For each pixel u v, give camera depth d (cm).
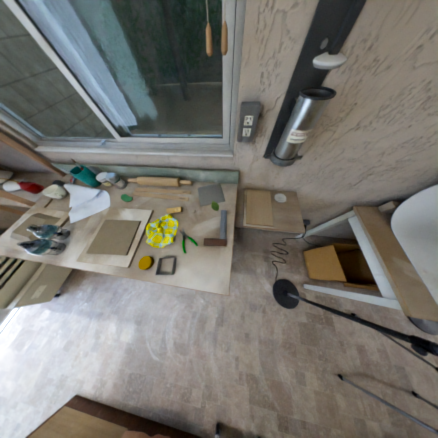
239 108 41.0
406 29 25.1
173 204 66.9
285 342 98.4
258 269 126.4
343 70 30.9
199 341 102.0
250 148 53.5
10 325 116.1
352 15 20.3
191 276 48.3
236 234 147.1
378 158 49.8
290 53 29.7
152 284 125.8
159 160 67.4
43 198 76.0
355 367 89.5
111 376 95.3
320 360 92.3
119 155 68.1
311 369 90.4
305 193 75.6
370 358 91.2
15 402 91.8
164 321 110.1
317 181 65.4
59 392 92.9
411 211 63.9
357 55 28.6
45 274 112.3
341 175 59.8
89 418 79.9
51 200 74.2
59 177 88.7
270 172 64.3
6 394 94.1
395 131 40.8
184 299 117.5
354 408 80.8
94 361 100.1
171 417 83.8
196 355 98.0
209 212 62.8
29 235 58.5
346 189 67.8
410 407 79.6
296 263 126.9
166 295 120.1
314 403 82.8
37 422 86.5
